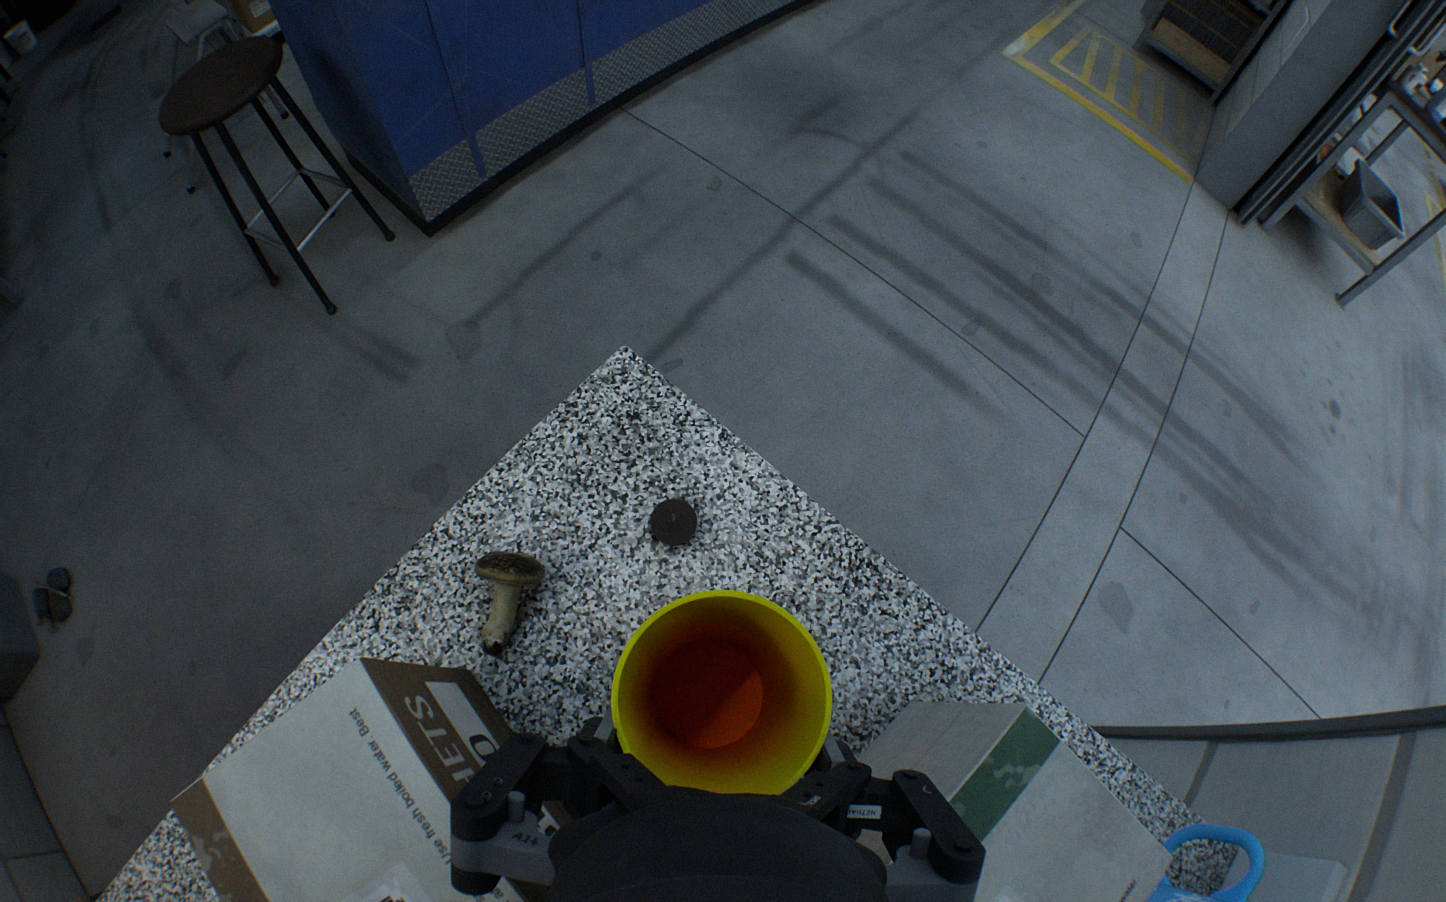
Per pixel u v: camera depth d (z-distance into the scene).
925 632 0.342
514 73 1.331
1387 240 1.562
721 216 1.629
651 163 1.699
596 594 0.338
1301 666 1.196
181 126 0.841
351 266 1.487
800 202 1.674
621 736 0.198
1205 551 1.324
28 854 0.650
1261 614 1.257
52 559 1.053
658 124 1.776
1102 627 1.231
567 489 0.363
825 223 1.648
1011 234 1.703
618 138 1.738
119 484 1.168
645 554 0.350
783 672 0.269
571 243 1.556
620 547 0.351
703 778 0.229
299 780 0.173
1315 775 0.276
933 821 0.143
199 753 0.948
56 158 1.683
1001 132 1.918
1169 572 1.303
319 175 1.335
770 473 0.377
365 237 1.531
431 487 1.260
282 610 1.110
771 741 0.256
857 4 2.212
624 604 0.337
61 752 0.860
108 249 1.477
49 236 1.494
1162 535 1.335
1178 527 1.347
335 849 0.164
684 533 0.350
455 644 0.319
